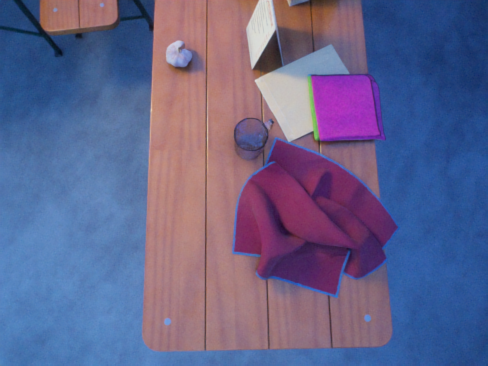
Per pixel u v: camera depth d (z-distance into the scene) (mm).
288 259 776
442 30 1779
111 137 1624
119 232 1539
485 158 1648
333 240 725
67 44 1713
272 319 751
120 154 1609
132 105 1658
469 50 1760
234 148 825
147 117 1648
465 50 1760
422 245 1560
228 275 767
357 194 804
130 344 1449
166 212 791
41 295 1479
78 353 1438
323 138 812
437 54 1751
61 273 1499
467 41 1770
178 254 773
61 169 1588
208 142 827
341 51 883
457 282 1531
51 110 1643
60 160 1597
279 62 872
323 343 744
